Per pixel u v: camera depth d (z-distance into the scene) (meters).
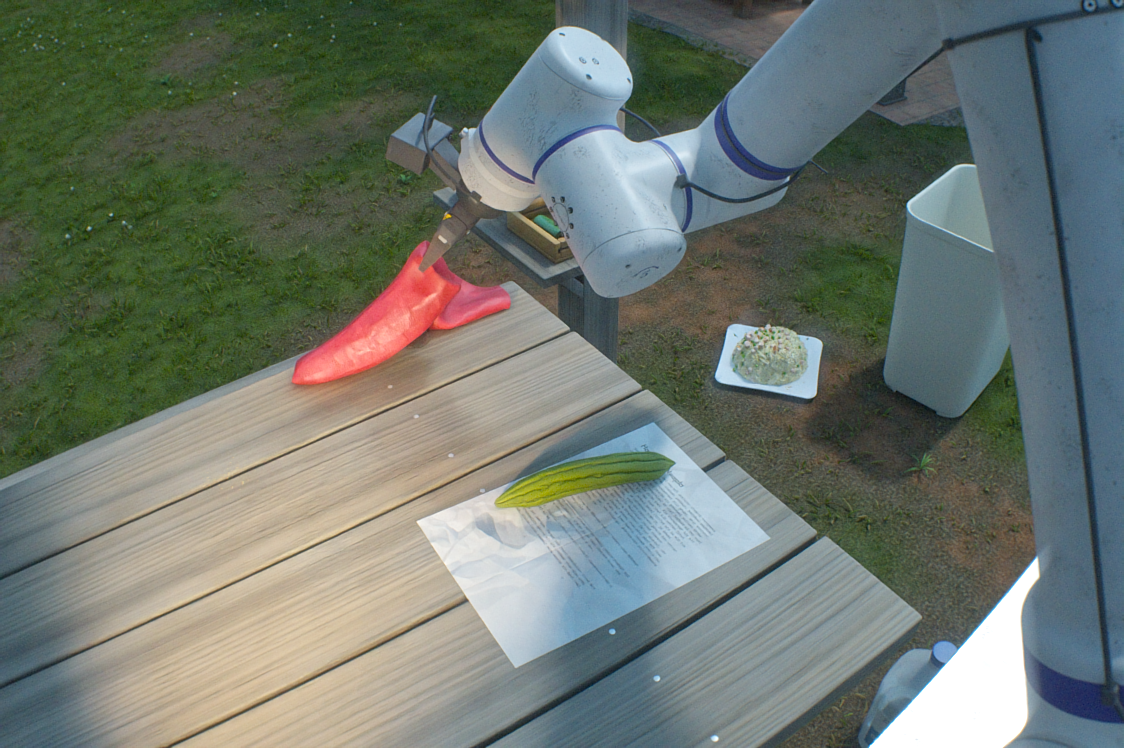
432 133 1.035
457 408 1.126
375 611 0.894
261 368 2.408
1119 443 0.420
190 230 2.977
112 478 1.029
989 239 2.283
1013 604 0.867
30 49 4.686
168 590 0.905
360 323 1.155
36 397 2.301
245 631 0.869
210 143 3.506
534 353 1.207
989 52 0.411
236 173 3.289
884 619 0.875
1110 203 0.392
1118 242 0.395
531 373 1.176
